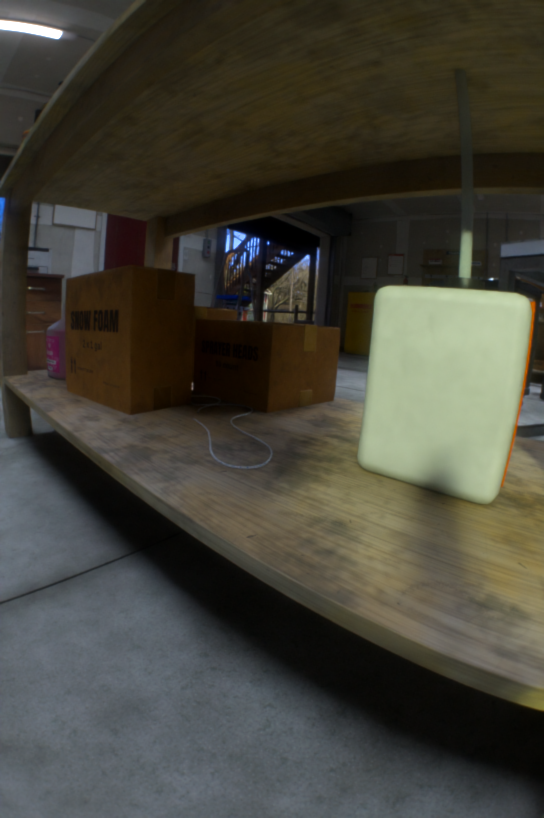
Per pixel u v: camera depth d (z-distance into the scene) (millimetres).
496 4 201
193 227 1265
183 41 299
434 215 5253
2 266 943
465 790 192
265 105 567
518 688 150
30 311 2202
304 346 827
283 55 412
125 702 308
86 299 749
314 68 441
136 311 657
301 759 260
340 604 236
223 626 451
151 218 1377
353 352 6203
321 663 393
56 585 476
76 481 840
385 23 309
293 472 475
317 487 433
